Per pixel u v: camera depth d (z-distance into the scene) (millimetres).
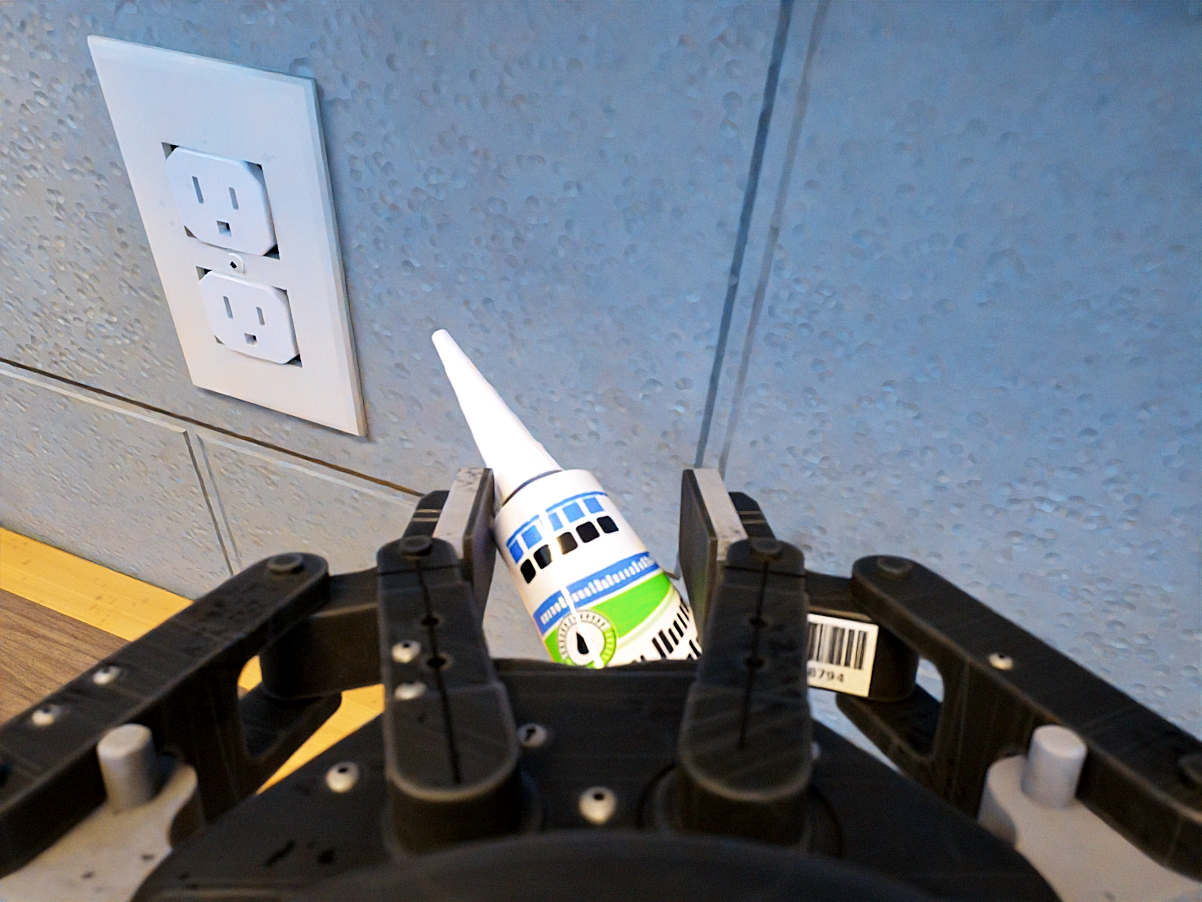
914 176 174
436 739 76
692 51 175
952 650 106
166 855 75
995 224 174
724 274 203
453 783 70
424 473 290
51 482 392
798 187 184
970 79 160
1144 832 82
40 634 382
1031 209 170
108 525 397
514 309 233
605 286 218
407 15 193
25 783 80
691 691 83
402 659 92
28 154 265
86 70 237
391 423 280
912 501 223
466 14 188
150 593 405
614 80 185
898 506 226
